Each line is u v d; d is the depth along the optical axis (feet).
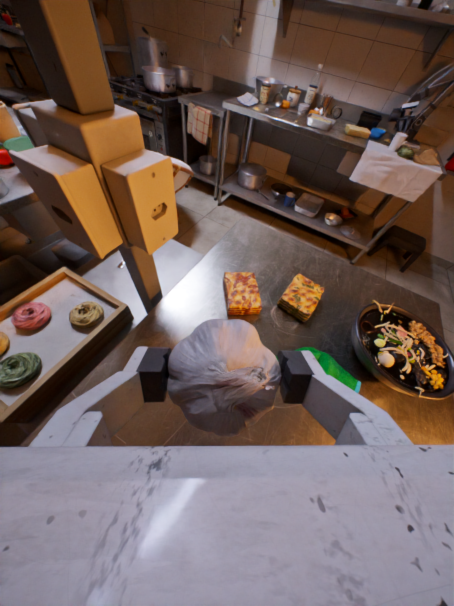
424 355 1.276
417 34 4.321
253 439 1.110
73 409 0.185
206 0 5.474
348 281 1.946
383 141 4.869
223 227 6.753
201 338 0.251
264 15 5.165
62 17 0.515
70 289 2.224
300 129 4.691
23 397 1.535
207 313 1.531
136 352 0.270
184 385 0.234
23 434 3.092
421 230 6.684
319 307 1.712
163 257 2.951
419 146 4.910
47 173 0.632
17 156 0.655
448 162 5.173
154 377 0.246
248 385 0.198
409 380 1.198
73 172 0.667
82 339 1.931
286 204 6.505
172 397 0.252
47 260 4.189
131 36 6.913
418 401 1.357
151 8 6.140
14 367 1.653
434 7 3.683
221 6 5.420
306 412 1.225
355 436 0.188
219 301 1.609
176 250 3.070
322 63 5.241
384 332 1.360
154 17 6.251
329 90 5.509
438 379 1.192
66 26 0.528
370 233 6.336
